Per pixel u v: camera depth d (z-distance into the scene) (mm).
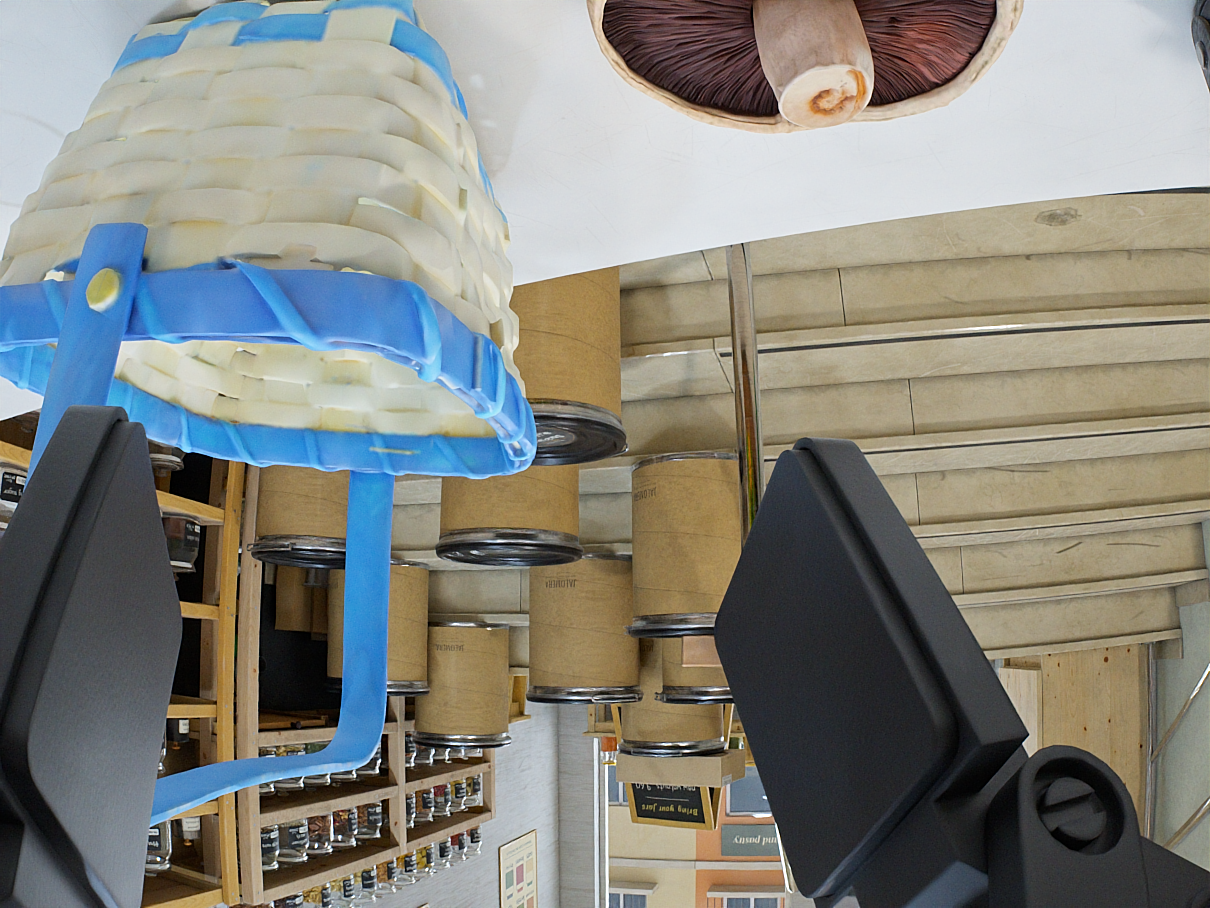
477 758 3507
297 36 195
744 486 1525
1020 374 1921
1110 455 2048
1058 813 54
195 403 319
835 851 68
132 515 67
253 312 163
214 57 194
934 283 1747
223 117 187
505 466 320
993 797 59
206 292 164
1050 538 2328
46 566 51
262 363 339
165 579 78
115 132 188
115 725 59
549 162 320
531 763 4914
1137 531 2245
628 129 298
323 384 340
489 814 3400
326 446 337
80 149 189
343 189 179
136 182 178
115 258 163
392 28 199
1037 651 2473
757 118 242
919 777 58
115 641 61
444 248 194
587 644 2289
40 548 52
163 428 298
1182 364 1796
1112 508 2032
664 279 1894
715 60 222
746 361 1578
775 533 85
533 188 339
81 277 163
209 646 2099
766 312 1840
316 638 2944
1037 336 1704
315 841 2673
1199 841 1988
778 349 1820
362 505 340
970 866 54
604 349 1611
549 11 235
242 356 336
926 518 2183
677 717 2451
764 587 87
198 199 174
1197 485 1966
